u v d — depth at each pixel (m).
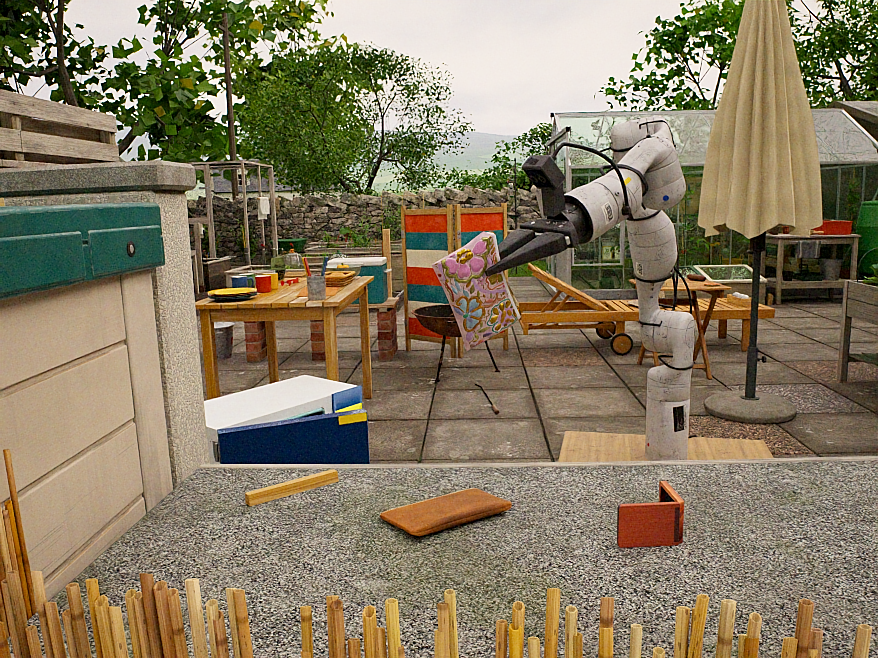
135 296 1.130
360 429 2.416
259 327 5.301
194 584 0.488
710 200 3.559
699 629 0.440
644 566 0.870
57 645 0.515
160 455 1.208
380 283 5.185
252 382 4.697
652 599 0.792
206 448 1.418
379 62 15.423
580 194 0.937
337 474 1.197
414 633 0.740
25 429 0.843
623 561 0.885
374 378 4.720
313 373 4.905
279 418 2.478
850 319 4.213
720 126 3.489
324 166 13.731
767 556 0.881
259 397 2.654
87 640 0.516
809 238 7.264
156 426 1.195
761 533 0.947
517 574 0.861
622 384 4.384
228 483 1.198
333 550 0.939
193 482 1.205
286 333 6.501
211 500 1.122
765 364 4.777
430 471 1.236
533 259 0.891
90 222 0.956
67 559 0.931
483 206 13.298
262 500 1.109
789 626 0.724
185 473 1.311
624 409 3.860
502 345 5.693
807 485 1.110
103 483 1.023
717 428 3.487
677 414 1.474
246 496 1.101
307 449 2.349
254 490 1.114
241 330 6.729
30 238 0.817
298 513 1.065
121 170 1.190
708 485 1.128
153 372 1.189
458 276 0.876
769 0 3.289
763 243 3.562
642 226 1.345
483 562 0.895
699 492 1.101
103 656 0.507
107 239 0.996
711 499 1.071
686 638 0.448
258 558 0.919
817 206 3.360
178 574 0.878
